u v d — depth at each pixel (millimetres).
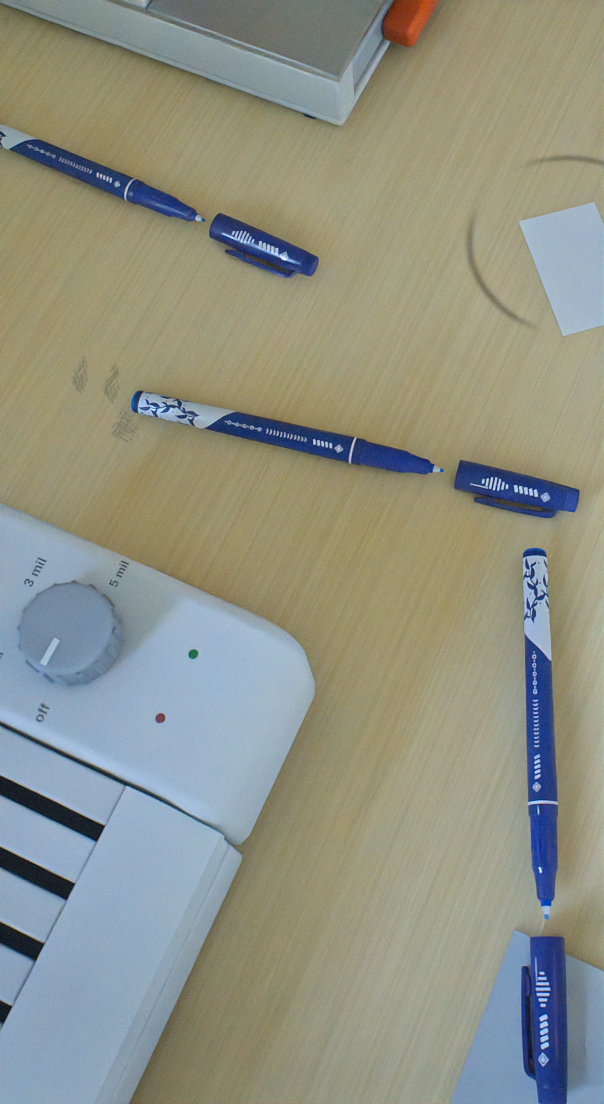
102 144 508
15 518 366
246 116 514
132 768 335
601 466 448
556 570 431
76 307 475
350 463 448
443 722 409
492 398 460
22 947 328
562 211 495
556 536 437
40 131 510
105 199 496
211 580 429
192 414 447
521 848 392
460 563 432
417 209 495
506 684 414
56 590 342
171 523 438
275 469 447
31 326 471
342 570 431
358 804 398
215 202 496
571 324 473
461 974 377
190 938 353
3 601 354
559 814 397
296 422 455
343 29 491
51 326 471
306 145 508
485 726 408
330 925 382
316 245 488
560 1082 356
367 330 472
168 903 330
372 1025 371
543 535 437
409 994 374
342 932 381
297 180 501
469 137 510
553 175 503
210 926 375
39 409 457
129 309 475
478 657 418
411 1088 364
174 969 349
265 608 425
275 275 482
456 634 421
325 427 454
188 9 495
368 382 462
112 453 449
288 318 474
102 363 465
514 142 509
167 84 521
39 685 344
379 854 391
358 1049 368
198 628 351
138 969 323
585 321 473
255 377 463
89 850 327
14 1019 310
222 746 340
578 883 388
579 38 533
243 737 344
